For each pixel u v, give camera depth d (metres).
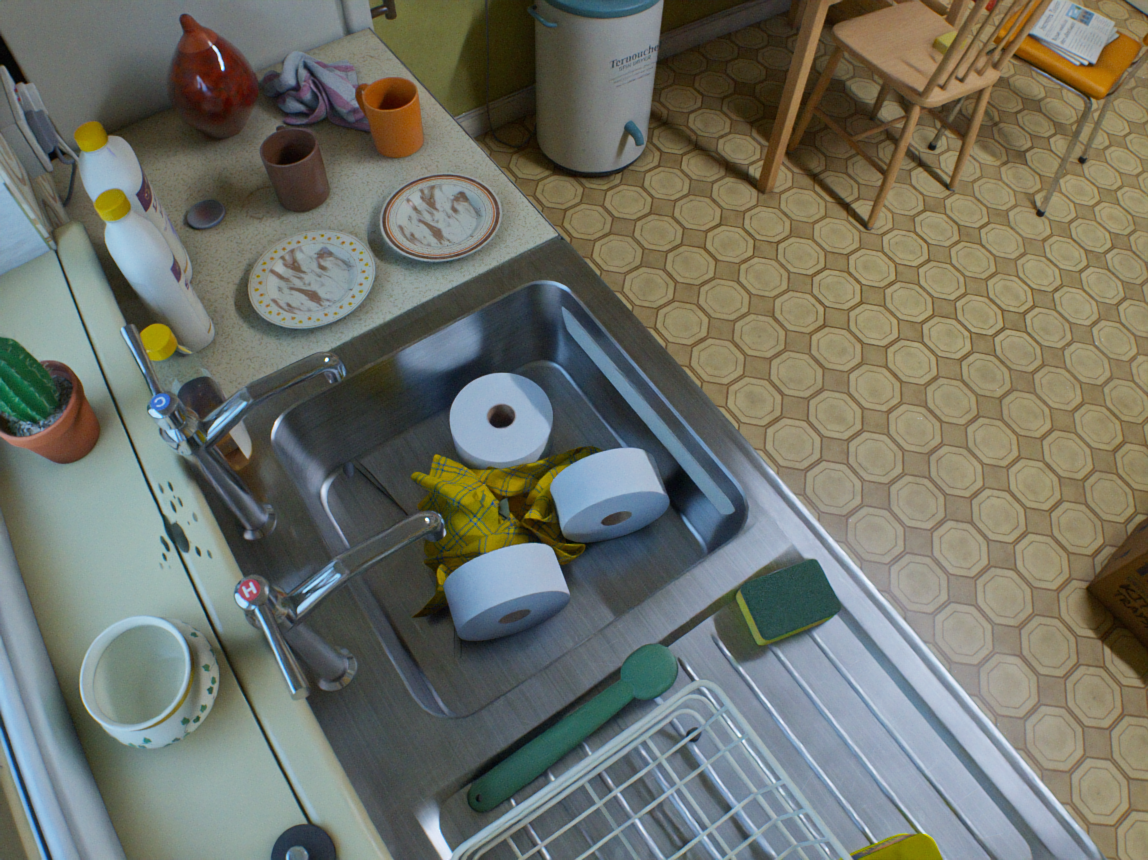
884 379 2.089
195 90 1.102
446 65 2.266
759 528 0.901
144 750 0.621
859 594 0.862
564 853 0.732
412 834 0.731
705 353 2.117
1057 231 2.393
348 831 0.598
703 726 0.766
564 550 0.999
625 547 1.063
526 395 1.107
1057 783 1.573
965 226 2.386
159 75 1.202
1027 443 1.999
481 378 1.120
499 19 2.249
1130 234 2.402
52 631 0.668
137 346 0.686
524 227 1.122
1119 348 2.165
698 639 0.841
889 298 2.230
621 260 2.274
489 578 0.893
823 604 0.828
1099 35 2.141
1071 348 2.160
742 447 0.951
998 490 1.928
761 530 0.899
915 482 1.936
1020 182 2.500
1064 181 2.514
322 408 1.004
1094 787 1.567
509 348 1.152
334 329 1.026
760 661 0.830
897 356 2.128
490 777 0.749
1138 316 2.229
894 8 2.199
